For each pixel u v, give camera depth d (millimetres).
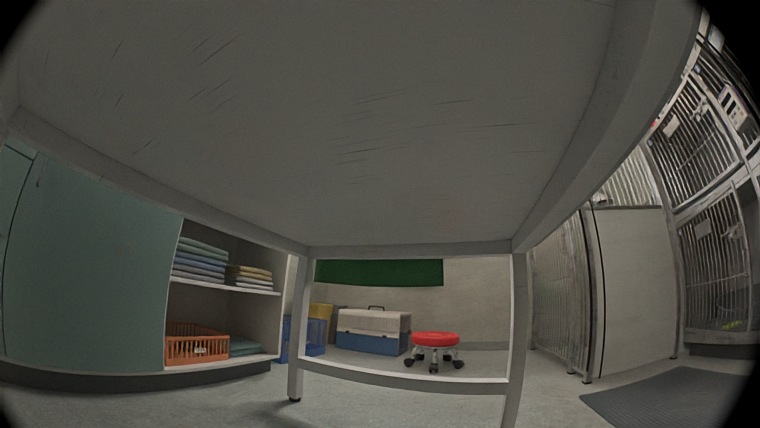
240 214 632
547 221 402
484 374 1212
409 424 667
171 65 156
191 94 204
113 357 399
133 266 537
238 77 193
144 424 324
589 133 185
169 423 390
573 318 1028
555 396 699
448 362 1573
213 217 577
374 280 913
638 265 780
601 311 820
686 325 461
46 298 235
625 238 856
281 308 1244
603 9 63
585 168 217
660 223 752
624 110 117
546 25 106
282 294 1270
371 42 160
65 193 317
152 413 396
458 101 219
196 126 263
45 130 141
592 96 155
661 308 630
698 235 438
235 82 199
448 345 1395
